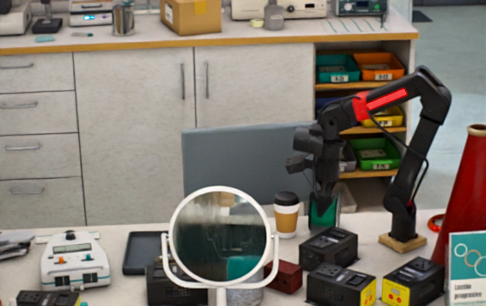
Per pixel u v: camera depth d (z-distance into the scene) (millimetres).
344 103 2313
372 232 2463
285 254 2360
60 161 3792
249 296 2115
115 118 3747
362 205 4118
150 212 3903
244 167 2915
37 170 3797
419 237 2391
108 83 3694
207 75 3679
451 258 1965
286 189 2950
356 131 3876
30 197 3836
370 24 3819
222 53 3690
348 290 2079
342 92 4318
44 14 4062
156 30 3777
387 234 2411
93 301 2157
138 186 3858
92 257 2235
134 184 3853
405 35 3711
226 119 3788
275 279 2193
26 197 3834
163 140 3797
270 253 2366
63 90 3702
